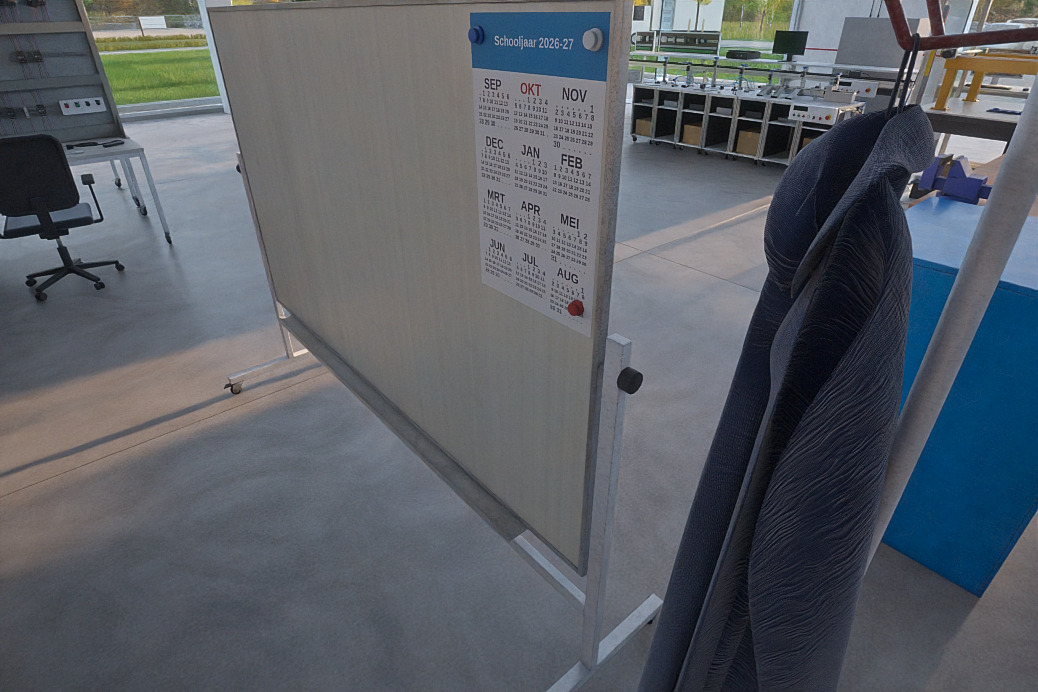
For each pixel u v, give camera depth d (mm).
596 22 799
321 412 2616
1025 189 451
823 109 5927
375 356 1911
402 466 2305
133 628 1688
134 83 15229
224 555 1923
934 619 1707
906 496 1842
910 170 434
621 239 4591
